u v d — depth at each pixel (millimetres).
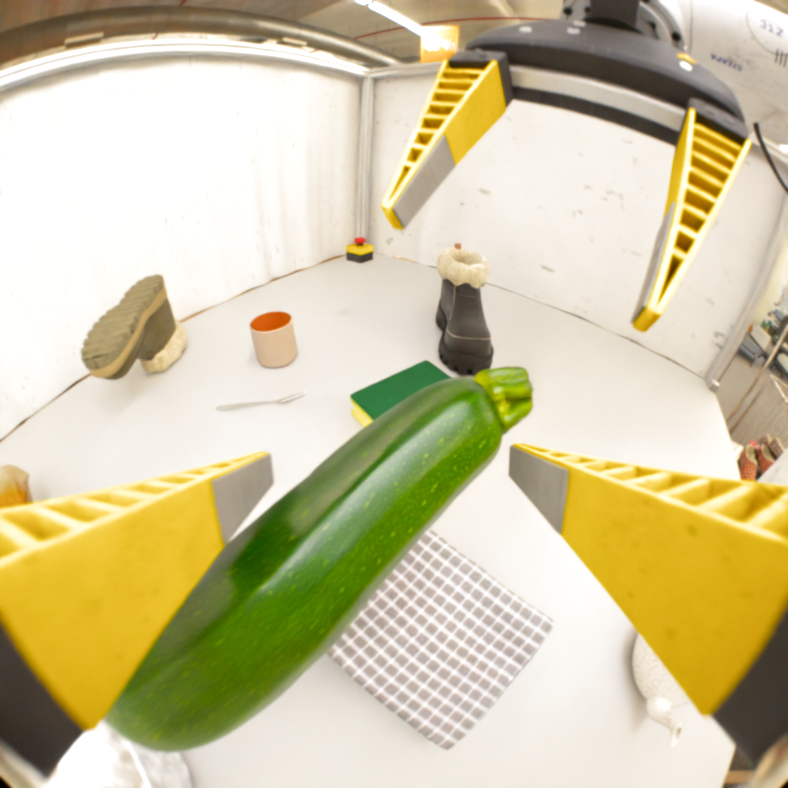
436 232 952
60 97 172
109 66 209
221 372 528
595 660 202
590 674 191
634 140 468
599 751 118
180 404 457
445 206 885
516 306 821
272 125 603
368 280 888
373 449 83
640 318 61
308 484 82
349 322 685
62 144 239
